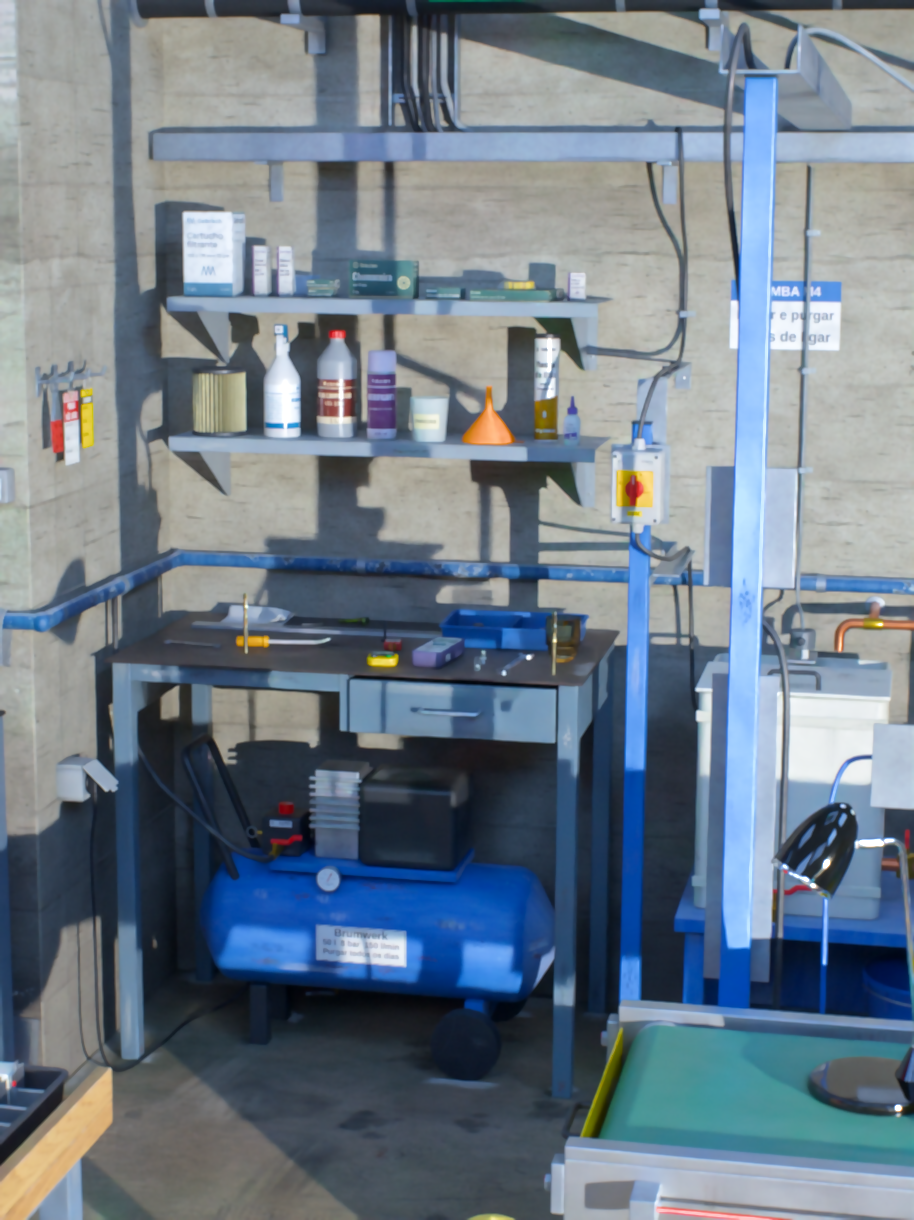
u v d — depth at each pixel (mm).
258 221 5070
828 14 4731
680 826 5104
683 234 4797
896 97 4731
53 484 4515
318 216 5038
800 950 5000
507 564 5044
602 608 5056
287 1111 4574
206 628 5035
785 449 4908
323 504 5152
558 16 4850
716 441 4937
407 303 4765
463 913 4757
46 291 4435
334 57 4969
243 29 5001
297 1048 4920
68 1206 2579
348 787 4833
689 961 4550
